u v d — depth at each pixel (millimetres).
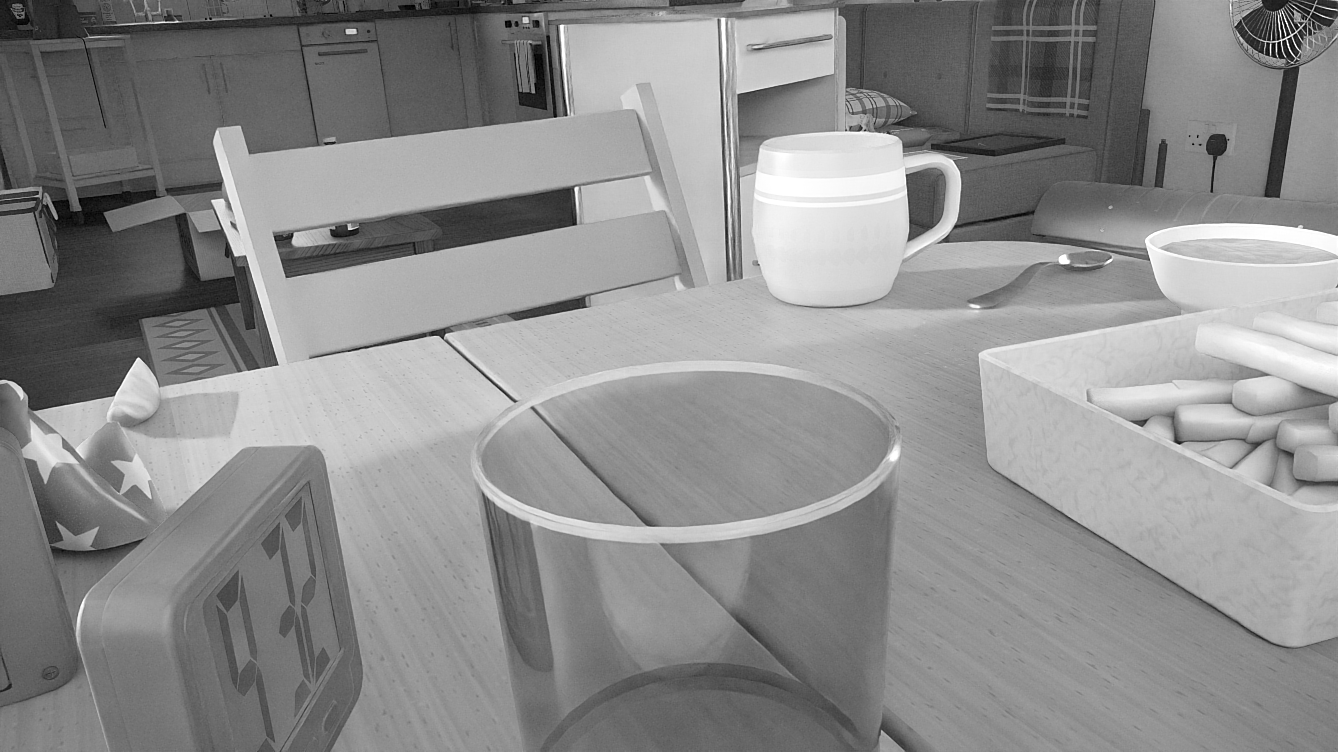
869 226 573
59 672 292
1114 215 2143
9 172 5766
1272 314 374
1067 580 318
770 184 585
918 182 2822
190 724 197
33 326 3470
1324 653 279
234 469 243
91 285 3974
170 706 195
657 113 1093
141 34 5862
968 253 705
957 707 265
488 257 989
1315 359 332
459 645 302
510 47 6066
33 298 3829
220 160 894
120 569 201
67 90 5780
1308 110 2708
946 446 414
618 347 552
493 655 297
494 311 985
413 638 307
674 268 1091
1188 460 293
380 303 932
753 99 2329
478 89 6796
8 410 346
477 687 283
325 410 487
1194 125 2985
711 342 552
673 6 4322
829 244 574
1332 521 261
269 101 6252
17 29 5863
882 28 3771
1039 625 297
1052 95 3121
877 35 3801
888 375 492
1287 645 280
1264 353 347
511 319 3228
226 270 3977
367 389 511
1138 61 2978
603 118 1074
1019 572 323
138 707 196
